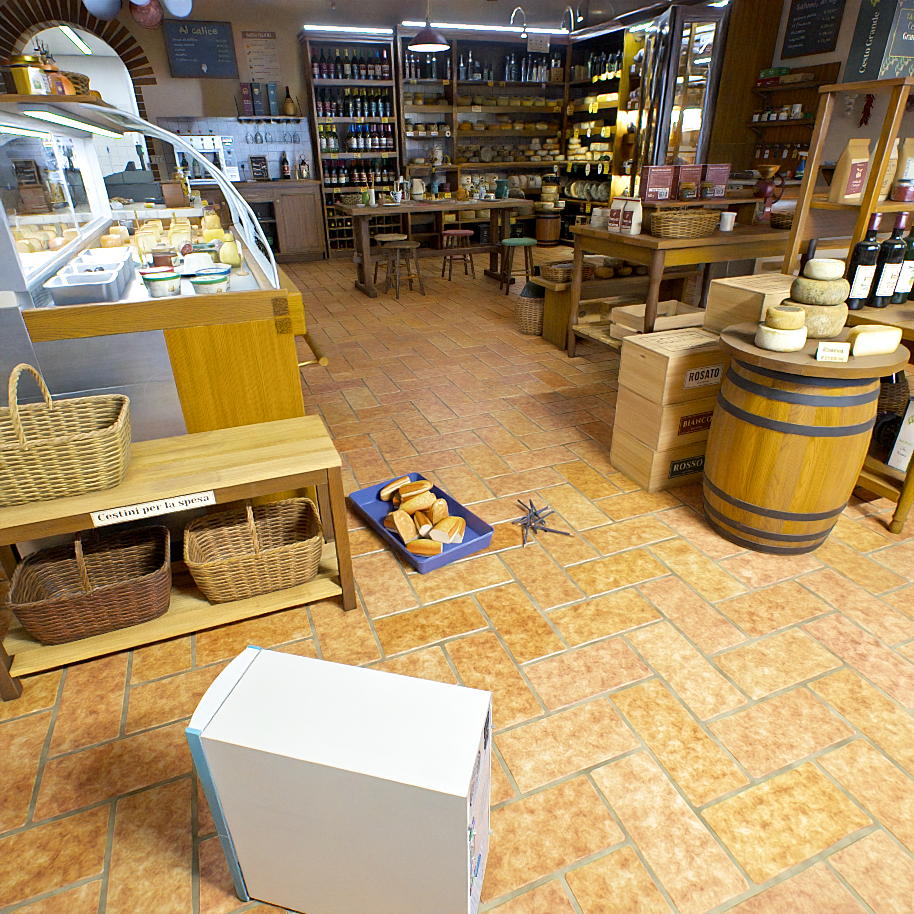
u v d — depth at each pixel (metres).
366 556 1.954
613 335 3.403
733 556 1.926
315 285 6.004
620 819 1.175
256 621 1.690
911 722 1.361
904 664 1.513
